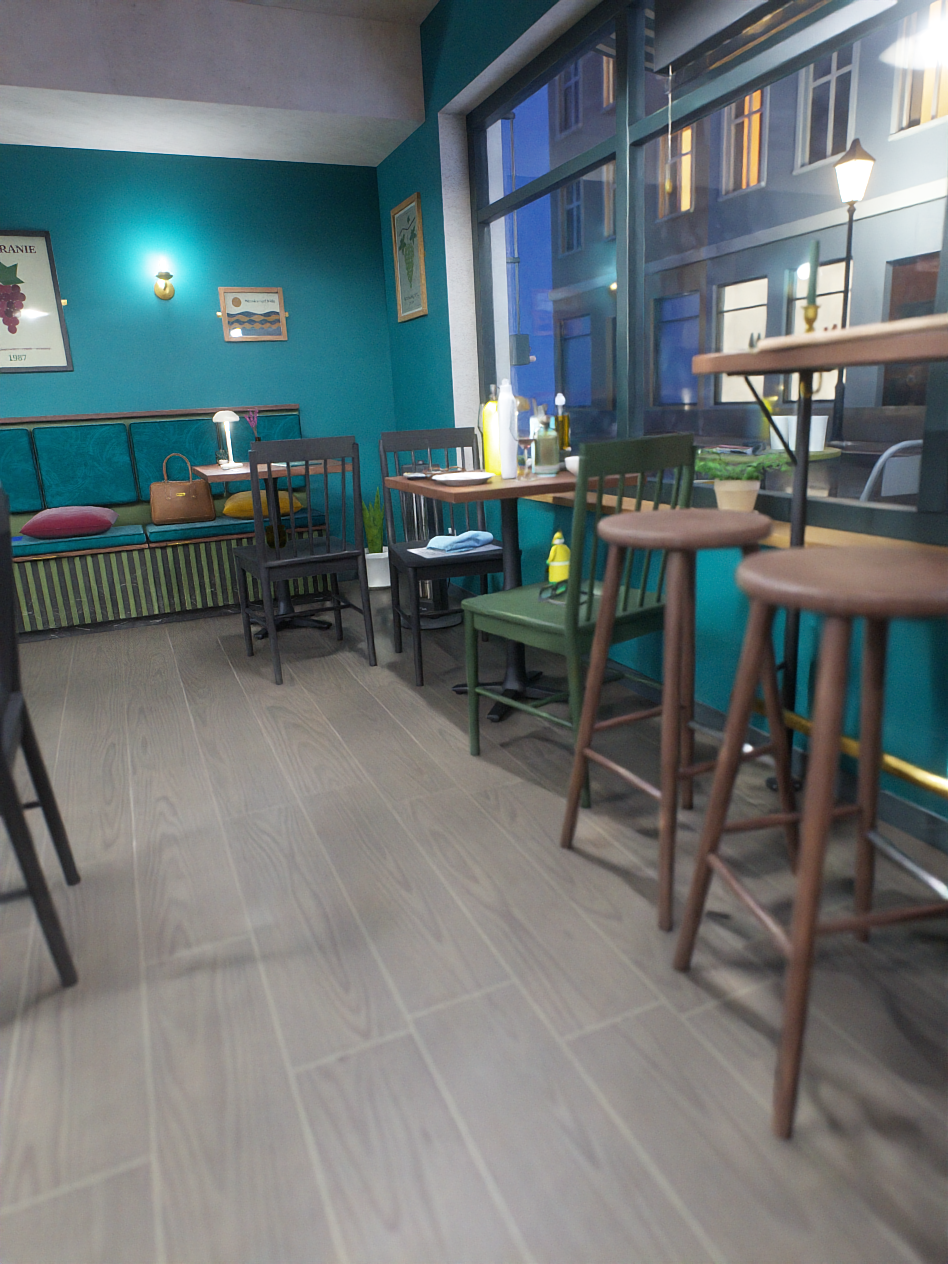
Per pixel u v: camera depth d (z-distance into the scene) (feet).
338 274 14.503
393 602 10.822
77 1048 4.399
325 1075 4.140
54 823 5.791
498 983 4.729
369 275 14.718
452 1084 4.047
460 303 12.475
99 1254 3.310
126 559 12.650
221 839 6.475
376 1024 4.463
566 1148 3.673
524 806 6.757
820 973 4.680
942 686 5.640
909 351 4.308
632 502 9.160
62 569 12.361
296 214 14.011
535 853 6.054
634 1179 3.512
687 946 4.671
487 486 7.608
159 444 13.690
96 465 13.386
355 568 10.305
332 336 14.701
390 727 8.544
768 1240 3.234
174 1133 3.849
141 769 7.830
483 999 4.609
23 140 12.100
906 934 4.972
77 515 12.288
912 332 4.609
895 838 6.014
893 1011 4.372
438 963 4.922
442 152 11.868
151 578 12.857
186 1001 4.710
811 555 3.981
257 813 6.863
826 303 51.161
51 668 11.160
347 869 5.968
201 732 8.663
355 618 12.980
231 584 13.374
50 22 10.128
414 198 12.803
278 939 5.219
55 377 13.140
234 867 6.068
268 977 4.875
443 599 12.285
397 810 6.796
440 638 11.655
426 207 12.594
